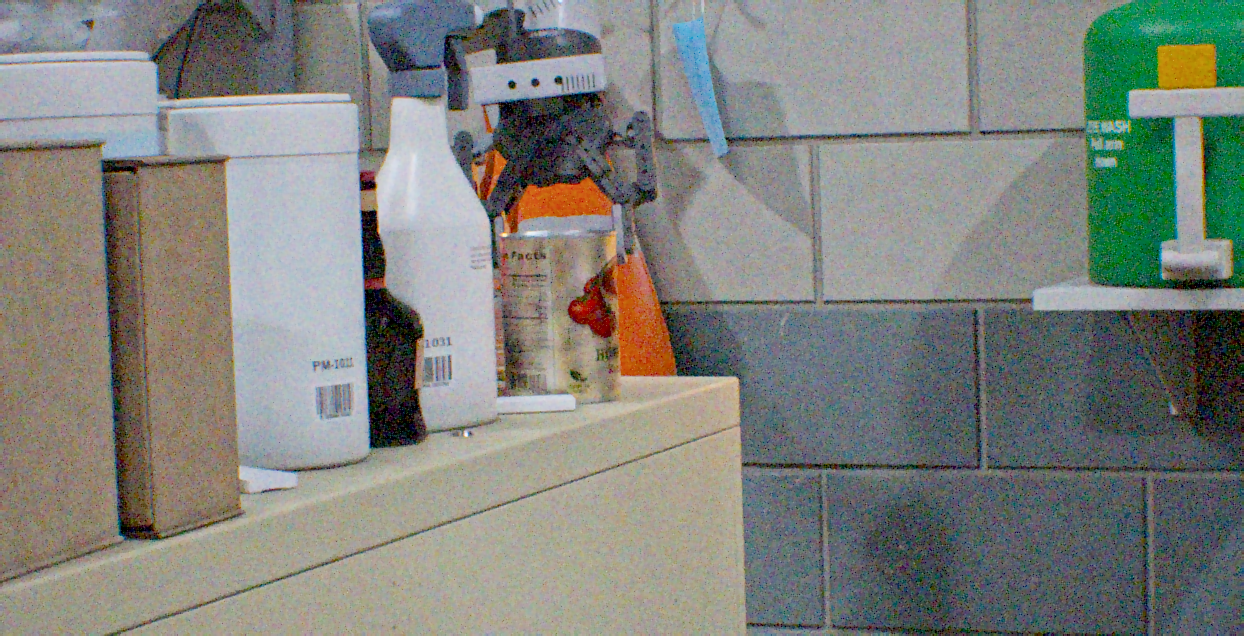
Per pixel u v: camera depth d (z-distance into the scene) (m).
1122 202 2.980
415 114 1.728
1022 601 3.361
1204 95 2.855
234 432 1.371
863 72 3.381
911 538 3.406
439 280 1.718
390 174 1.722
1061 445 3.329
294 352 1.541
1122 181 2.978
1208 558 3.273
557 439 1.723
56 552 1.235
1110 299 2.957
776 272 3.444
